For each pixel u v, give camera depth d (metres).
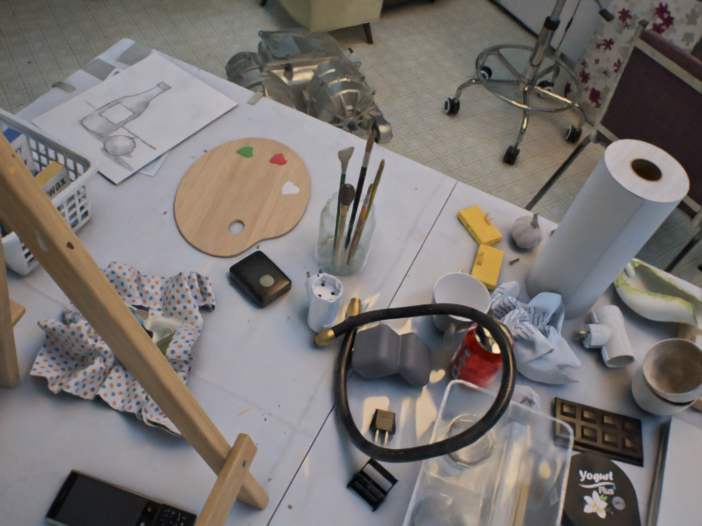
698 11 1.986
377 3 2.455
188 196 1.001
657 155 0.791
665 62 1.381
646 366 0.835
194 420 0.563
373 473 0.769
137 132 1.076
